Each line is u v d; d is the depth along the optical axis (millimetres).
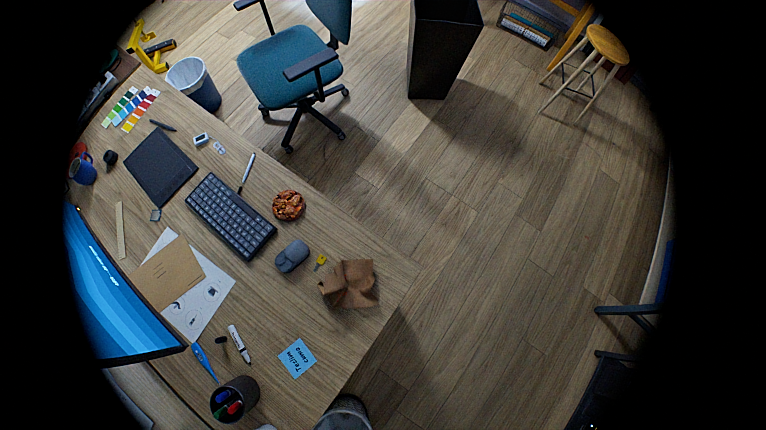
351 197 1601
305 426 643
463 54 1391
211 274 745
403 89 1821
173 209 799
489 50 1944
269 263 758
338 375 680
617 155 1714
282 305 727
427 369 1348
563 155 1701
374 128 1733
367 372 1342
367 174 1643
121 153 854
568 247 1529
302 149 1686
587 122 1783
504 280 1475
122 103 916
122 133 878
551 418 1267
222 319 713
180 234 777
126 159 839
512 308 1434
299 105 1617
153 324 499
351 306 712
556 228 1561
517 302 1442
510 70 1893
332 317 720
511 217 1577
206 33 1986
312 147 1690
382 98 1798
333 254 766
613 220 1579
